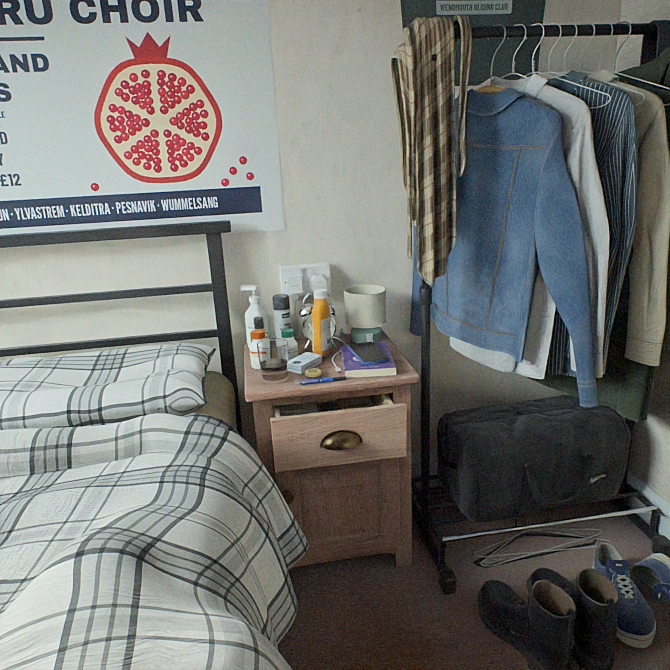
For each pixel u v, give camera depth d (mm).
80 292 1629
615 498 1692
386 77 1589
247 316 1638
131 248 1616
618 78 1317
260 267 1690
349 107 1597
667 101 1300
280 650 1379
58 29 1430
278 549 1067
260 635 734
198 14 1469
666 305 1397
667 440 1613
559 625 1200
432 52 1277
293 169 1622
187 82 1511
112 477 1053
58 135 1499
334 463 1383
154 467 1071
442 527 1791
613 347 1549
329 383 1401
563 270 1295
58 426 1259
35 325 1637
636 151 1229
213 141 1564
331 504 1509
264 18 1496
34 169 1514
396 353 1580
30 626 673
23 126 1480
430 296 1481
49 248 1581
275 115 1571
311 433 1349
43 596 712
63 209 1554
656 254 1317
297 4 1500
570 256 1284
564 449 1553
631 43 1607
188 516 915
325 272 1686
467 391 1927
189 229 1561
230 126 1560
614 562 1478
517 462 1530
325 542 1541
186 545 840
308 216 1669
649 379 1489
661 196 1290
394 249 1740
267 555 1026
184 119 1536
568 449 1556
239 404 1771
